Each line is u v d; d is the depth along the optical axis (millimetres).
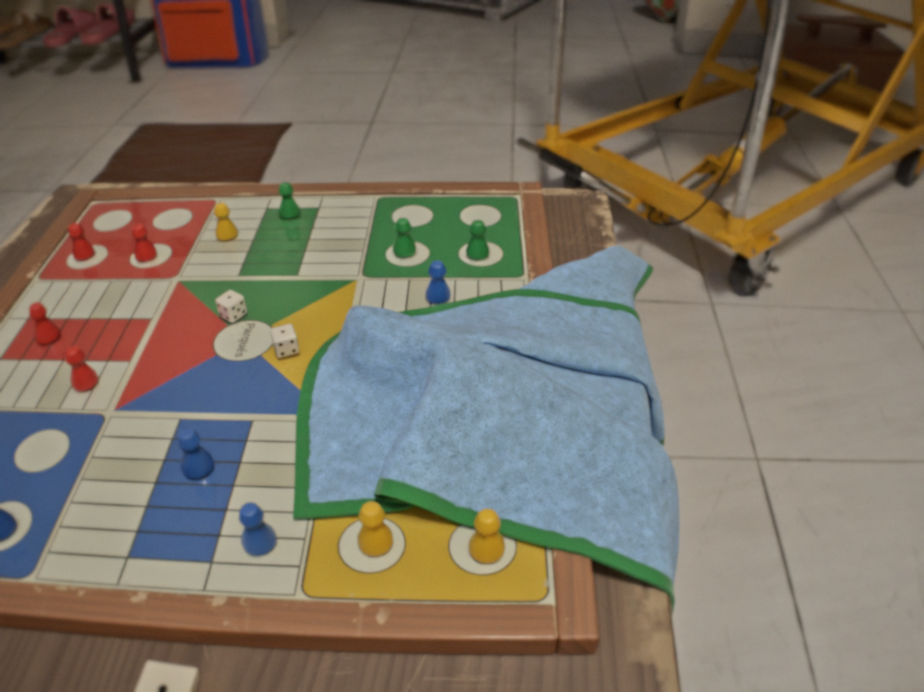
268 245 552
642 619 330
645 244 1332
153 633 318
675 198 1180
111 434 406
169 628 314
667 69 2015
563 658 316
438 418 366
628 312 489
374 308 445
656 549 353
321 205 595
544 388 394
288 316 486
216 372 445
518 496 365
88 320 487
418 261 532
